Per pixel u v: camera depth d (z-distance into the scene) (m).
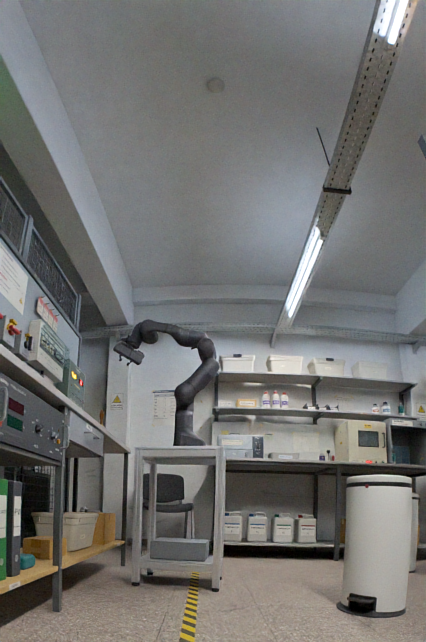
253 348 3.894
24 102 1.204
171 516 4.033
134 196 2.537
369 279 3.270
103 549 2.078
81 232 2.348
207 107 1.607
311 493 3.759
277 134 1.747
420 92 1.077
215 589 1.859
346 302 3.575
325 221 1.901
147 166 2.193
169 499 3.843
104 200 2.588
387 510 1.320
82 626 1.254
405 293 3.207
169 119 1.735
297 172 2.068
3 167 2.123
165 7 0.921
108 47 1.187
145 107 1.641
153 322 2.103
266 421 3.861
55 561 1.416
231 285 3.827
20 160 1.611
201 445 2.037
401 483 1.310
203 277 3.743
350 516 1.467
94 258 2.685
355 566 1.413
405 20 0.496
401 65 0.952
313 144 1.766
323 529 3.727
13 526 1.147
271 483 3.842
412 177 1.783
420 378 3.382
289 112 1.541
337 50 1.003
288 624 1.286
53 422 1.308
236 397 3.924
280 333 3.837
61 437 1.391
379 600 1.319
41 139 1.468
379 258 2.880
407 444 3.459
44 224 2.875
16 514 1.165
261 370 3.876
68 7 0.910
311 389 3.741
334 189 1.593
